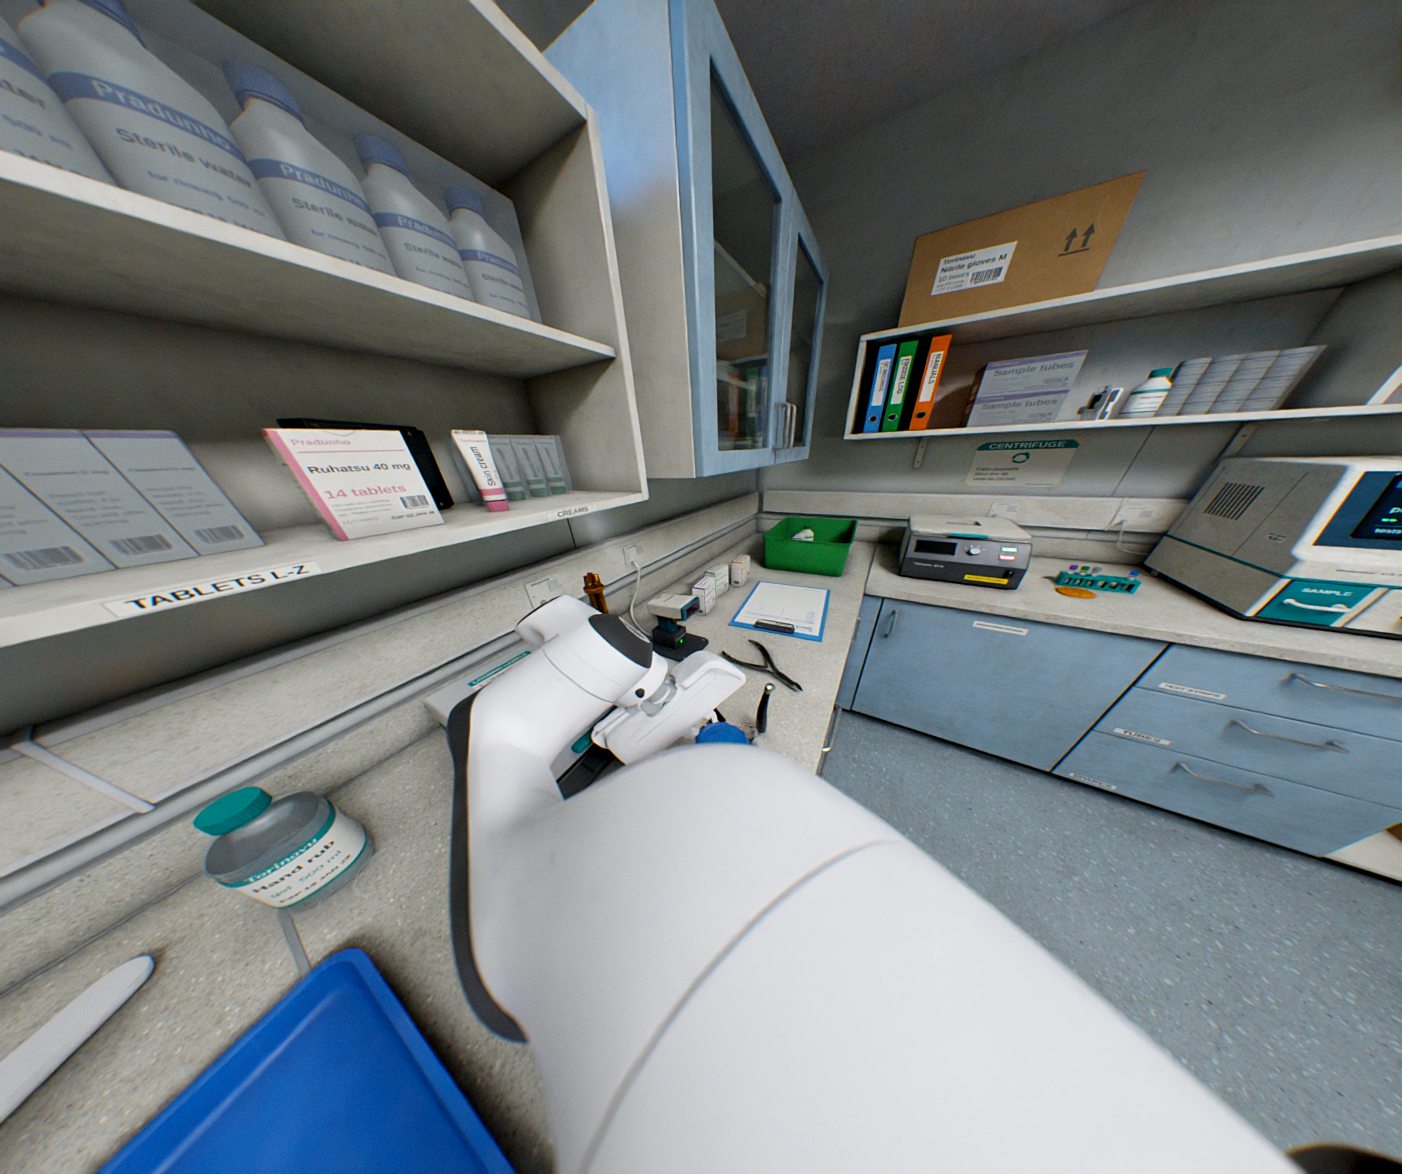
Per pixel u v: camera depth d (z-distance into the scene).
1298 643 0.687
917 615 1.038
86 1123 0.233
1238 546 0.817
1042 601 0.907
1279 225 0.754
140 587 0.197
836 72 0.823
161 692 0.320
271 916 0.336
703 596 0.871
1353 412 0.675
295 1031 0.265
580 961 0.074
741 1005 0.056
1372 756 0.705
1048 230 0.754
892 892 0.070
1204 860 0.908
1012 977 0.058
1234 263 0.800
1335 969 0.718
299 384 0.362
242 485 0.345
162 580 0.208
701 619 0.889
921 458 1.275
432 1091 0.233
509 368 0.493
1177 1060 0.622
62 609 0.173
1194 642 0.741
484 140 0.363
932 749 1.268
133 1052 0.261
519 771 0.199
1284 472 0.760
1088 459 1.070
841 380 1.294
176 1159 0.218
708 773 0.106
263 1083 0.244
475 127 0.348
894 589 1.020
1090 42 0.759
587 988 0.069
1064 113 0.814
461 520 0.372
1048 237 0.759
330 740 0.448
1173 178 0.787
